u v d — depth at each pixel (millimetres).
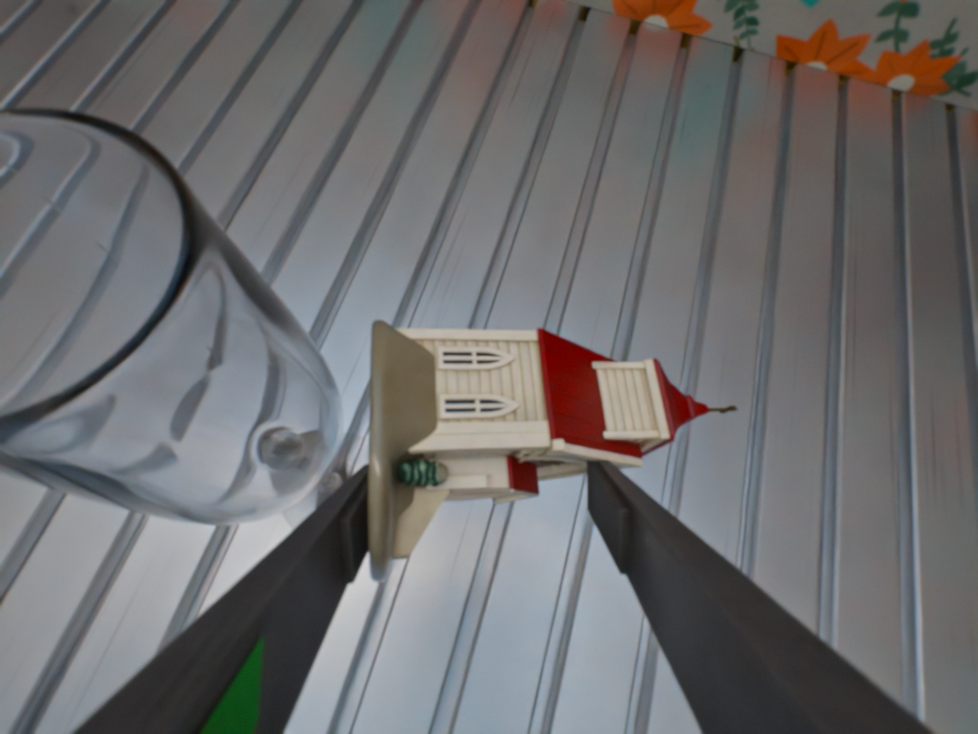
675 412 139
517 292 319
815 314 328
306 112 360
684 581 72
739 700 57
